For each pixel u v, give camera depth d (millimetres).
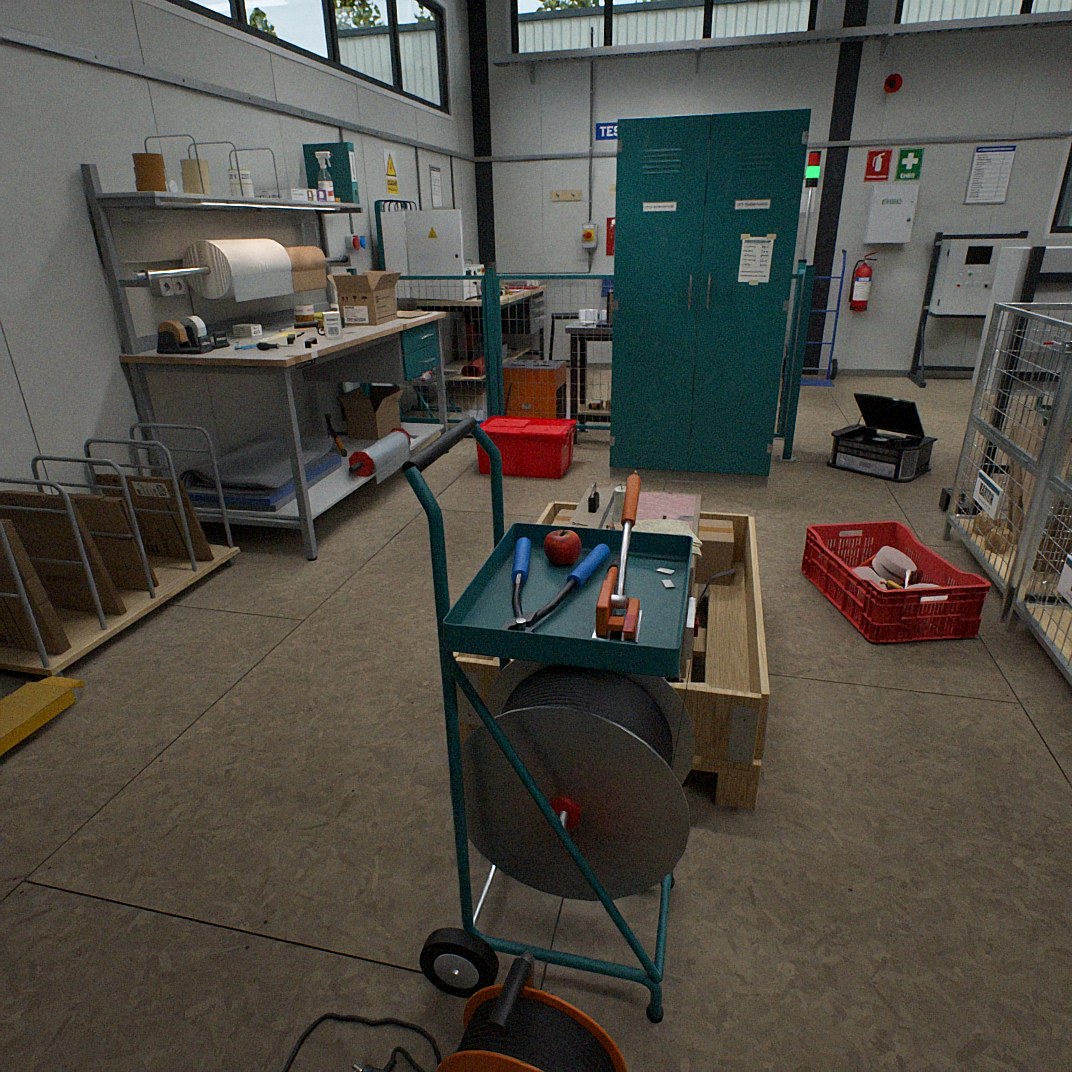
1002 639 2514
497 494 1314
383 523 3623
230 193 3618
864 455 4180
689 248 3626
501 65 6484
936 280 6319
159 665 2456
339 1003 1365
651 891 1583
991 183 6080
